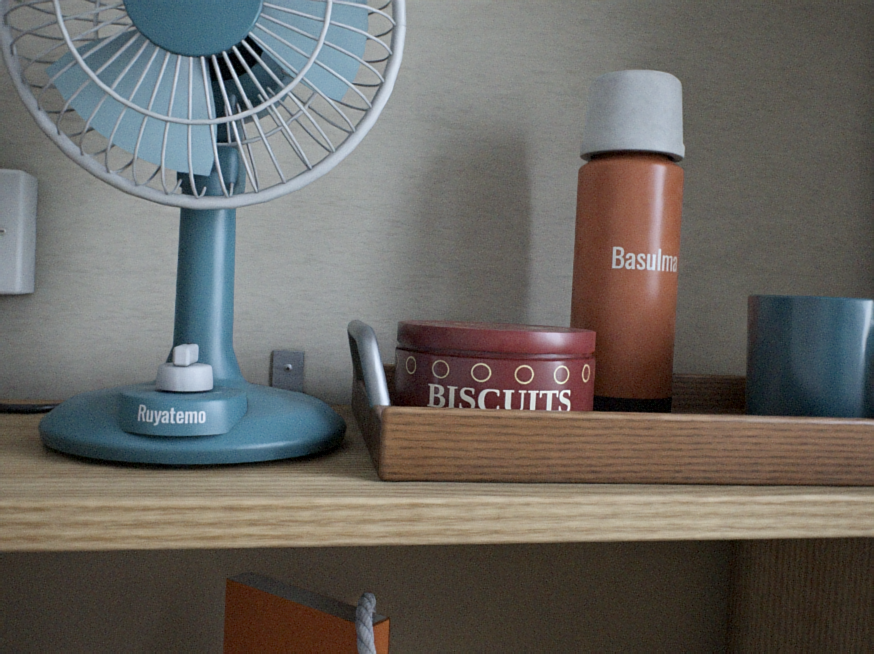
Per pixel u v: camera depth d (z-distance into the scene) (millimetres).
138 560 626
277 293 661
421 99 679
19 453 426
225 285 471
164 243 642
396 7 448
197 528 353
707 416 426
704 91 731
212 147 456
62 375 630
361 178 671
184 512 352
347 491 379
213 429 407
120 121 438
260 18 443
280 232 660
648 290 571
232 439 410
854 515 421
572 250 711
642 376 572
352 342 564
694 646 725
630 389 572
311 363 669
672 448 423
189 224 465
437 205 685
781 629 655
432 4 678
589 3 706
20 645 611
